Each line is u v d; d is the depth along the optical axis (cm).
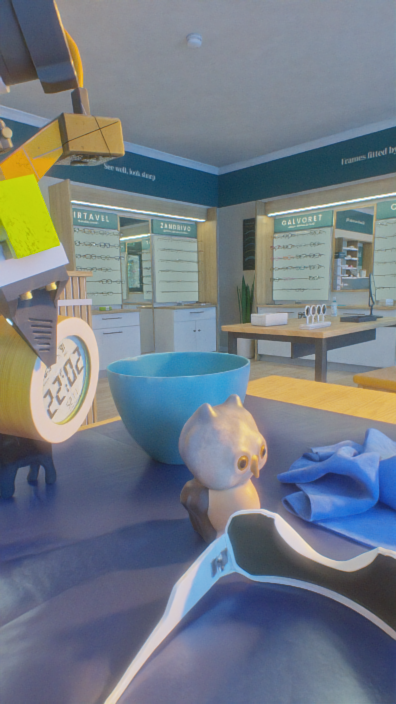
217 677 24.1
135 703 22.7
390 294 474.7
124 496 45.1
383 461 42.1
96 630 27.5
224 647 26.1
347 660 25.1
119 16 278.8
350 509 39.4
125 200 490.7
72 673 24.6
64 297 253.2
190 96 392.6
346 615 28.4
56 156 27.4
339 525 38.5
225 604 29.5
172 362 63.5
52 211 450.8
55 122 27.0
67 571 33.3
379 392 87.3
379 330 454.7
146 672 24.5
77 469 52.1
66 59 23.2
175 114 431.5
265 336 233.4
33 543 37.1
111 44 309.4
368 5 274.2
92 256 481.8
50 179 453.3
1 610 29.5
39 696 23.3
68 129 26.8
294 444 59.0
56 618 28.6
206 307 579.2
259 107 419.2
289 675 24.2
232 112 429.4
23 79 24.2
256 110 426.0
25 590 31.4
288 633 27.0
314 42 312.3
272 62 337.6
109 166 501.9
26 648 26.4
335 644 26.2
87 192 456.0
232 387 48.8
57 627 27.9
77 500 44.4
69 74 23.6
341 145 499.9
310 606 29.2
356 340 279.3
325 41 311.5
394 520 39.1
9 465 44.6
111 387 51.1
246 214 605.4
